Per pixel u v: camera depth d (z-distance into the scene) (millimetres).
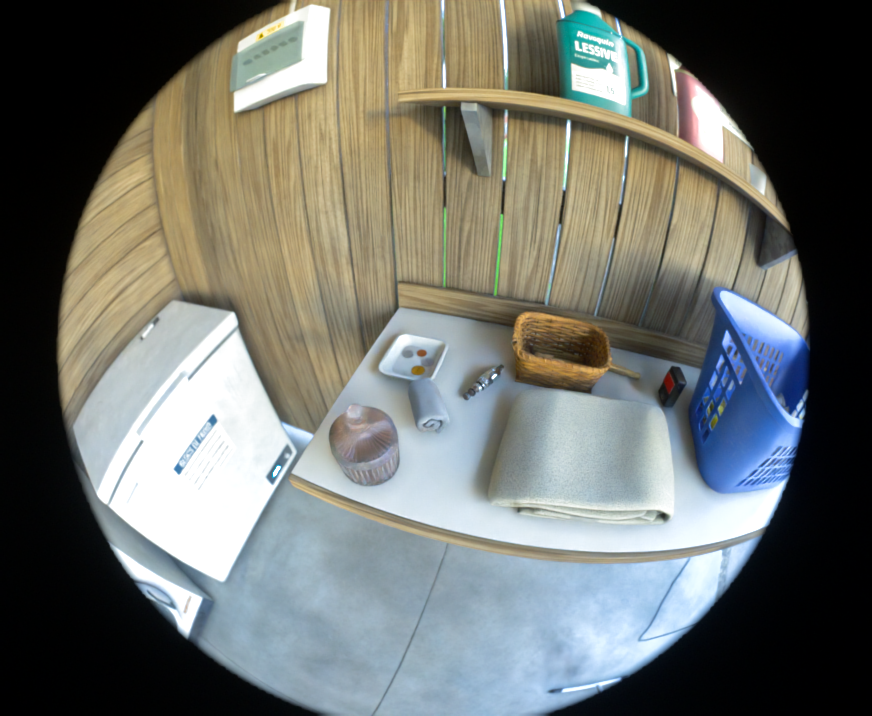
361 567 1080
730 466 329
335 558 1102
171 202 859
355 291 888
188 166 732
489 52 399
